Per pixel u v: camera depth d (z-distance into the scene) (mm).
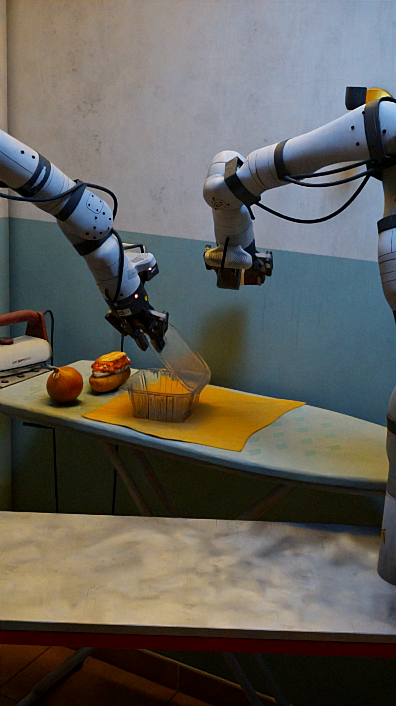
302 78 1773
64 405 1784
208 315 1998
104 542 1427
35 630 1200
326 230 1818
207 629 1203
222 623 1213
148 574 1334
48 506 2371
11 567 1334
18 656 2391
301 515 1992
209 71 1869
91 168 2070
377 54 1691
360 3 1686
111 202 2063
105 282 1515
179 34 1885
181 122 1928
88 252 1480
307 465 1534
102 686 2283
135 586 1298
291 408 1835
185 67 1895
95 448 2247
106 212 1419
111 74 1988
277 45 1784
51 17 2034
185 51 1887
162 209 1999
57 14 2024
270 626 1212
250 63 1821
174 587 1300
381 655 1219
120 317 1625
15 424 2366
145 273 1606
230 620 1222
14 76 2121
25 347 2039
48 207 1369
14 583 1289
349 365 1856
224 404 1840
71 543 1418
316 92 1765
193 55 1879
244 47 1819
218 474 2079
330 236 1816
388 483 1330
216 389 1939
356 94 1585
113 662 2368
